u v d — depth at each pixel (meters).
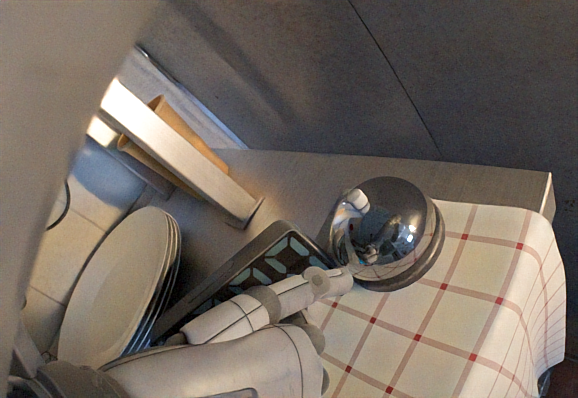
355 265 0.243
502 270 0.203
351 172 0.348
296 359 0.151
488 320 0.191
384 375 0.214
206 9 0.408
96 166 0.583
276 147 0.677
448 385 0.183
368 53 0.341
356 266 0.243
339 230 0.250
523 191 0.224
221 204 0.390
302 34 0.367
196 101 4.081
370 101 0.408
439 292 0.226
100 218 0.599
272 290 0.179
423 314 0.224
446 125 0.368
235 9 0.383
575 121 0.255
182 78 0.624
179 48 0.531
